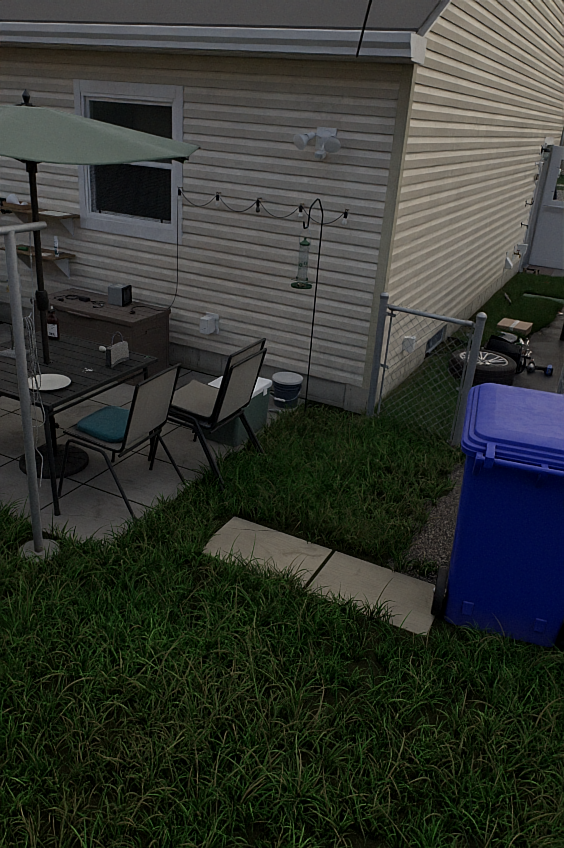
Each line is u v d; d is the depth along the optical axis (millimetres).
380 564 3858
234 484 4435
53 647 3088
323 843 2362
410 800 2530
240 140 5449
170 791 2439
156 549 3794
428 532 4188
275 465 4633
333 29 4573
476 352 4838
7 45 5969
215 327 6155
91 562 3592
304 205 5384
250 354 4377
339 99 4993
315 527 4040
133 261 6320
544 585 3186
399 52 4357
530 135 9624
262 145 5374
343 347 5658
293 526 4150
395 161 4950
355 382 5713
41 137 3344
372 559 3897
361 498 4399
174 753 2586
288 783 2455
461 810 2438
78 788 2447
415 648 3264
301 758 2666
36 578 3462
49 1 5845
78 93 5965
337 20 4621
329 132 5080
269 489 4379
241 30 4719
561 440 2950
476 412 3232
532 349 7807
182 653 2848
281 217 5450
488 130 7203
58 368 4279
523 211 10779
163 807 2438
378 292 5347
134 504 4248
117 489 4397
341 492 4503
